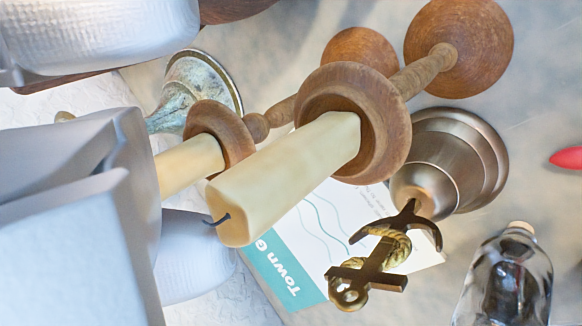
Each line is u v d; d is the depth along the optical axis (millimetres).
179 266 82
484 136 214
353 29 239
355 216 298
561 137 200
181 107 319
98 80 408
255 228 72
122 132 50
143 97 411
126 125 53
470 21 193
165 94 328
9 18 62
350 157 104
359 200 289
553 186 212
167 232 83
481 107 217
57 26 63
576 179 204
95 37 64
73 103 382
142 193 50
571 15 177
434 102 231
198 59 330
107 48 66
